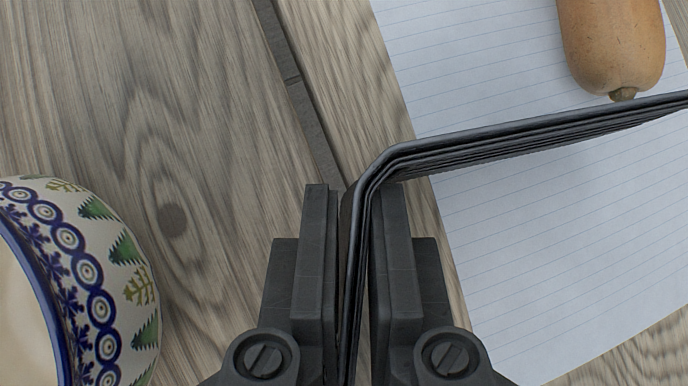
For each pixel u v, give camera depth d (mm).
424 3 189
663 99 98
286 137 184
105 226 132
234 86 184
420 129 186
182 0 185
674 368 187
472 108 188
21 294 164
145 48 183
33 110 179
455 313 183
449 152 100
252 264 180
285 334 71
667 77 195
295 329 72
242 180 182
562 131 102
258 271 180
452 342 69
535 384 183
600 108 96
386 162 100
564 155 189
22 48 180
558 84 191
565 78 191
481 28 190
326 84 186
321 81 186
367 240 98
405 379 69
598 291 187
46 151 178
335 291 83
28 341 161
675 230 191
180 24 184
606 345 186
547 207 187
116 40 182
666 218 191
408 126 186
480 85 189
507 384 67
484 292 184
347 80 186
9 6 180
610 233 188
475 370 66
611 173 190
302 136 185
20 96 179
